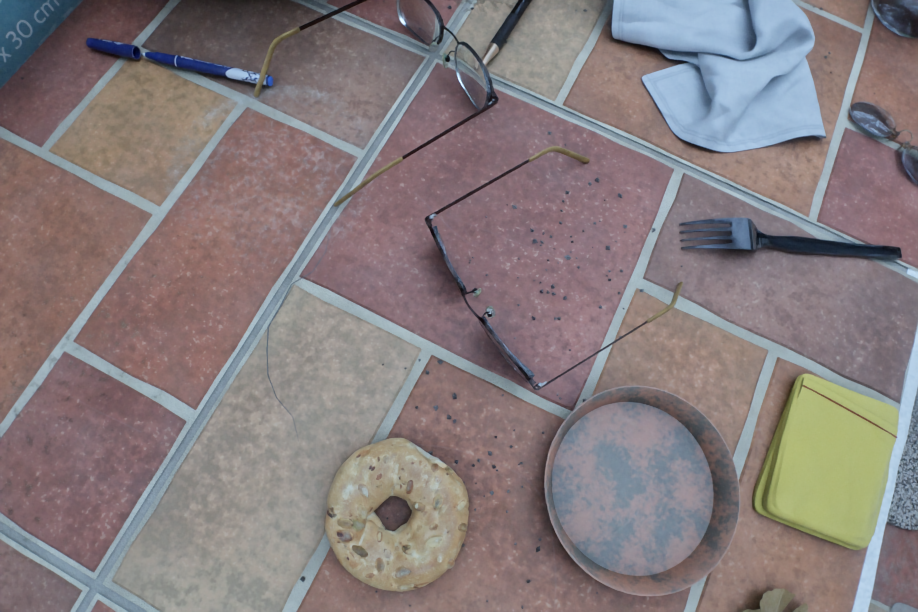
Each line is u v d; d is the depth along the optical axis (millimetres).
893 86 451
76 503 321
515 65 434
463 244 385
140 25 428
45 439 331
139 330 354
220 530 321
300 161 398
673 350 370
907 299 391
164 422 338
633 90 433
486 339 365
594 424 348
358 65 426
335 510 303
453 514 305
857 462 338
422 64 431
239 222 381
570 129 419
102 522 319
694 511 335
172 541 318
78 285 361
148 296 361
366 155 405
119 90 408
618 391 340
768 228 402
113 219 376
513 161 407
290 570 317
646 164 413
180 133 400
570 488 335
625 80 436
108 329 353
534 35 445
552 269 383
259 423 341
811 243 398
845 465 337
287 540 321
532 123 418
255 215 383
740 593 326
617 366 364
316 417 344
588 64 439
